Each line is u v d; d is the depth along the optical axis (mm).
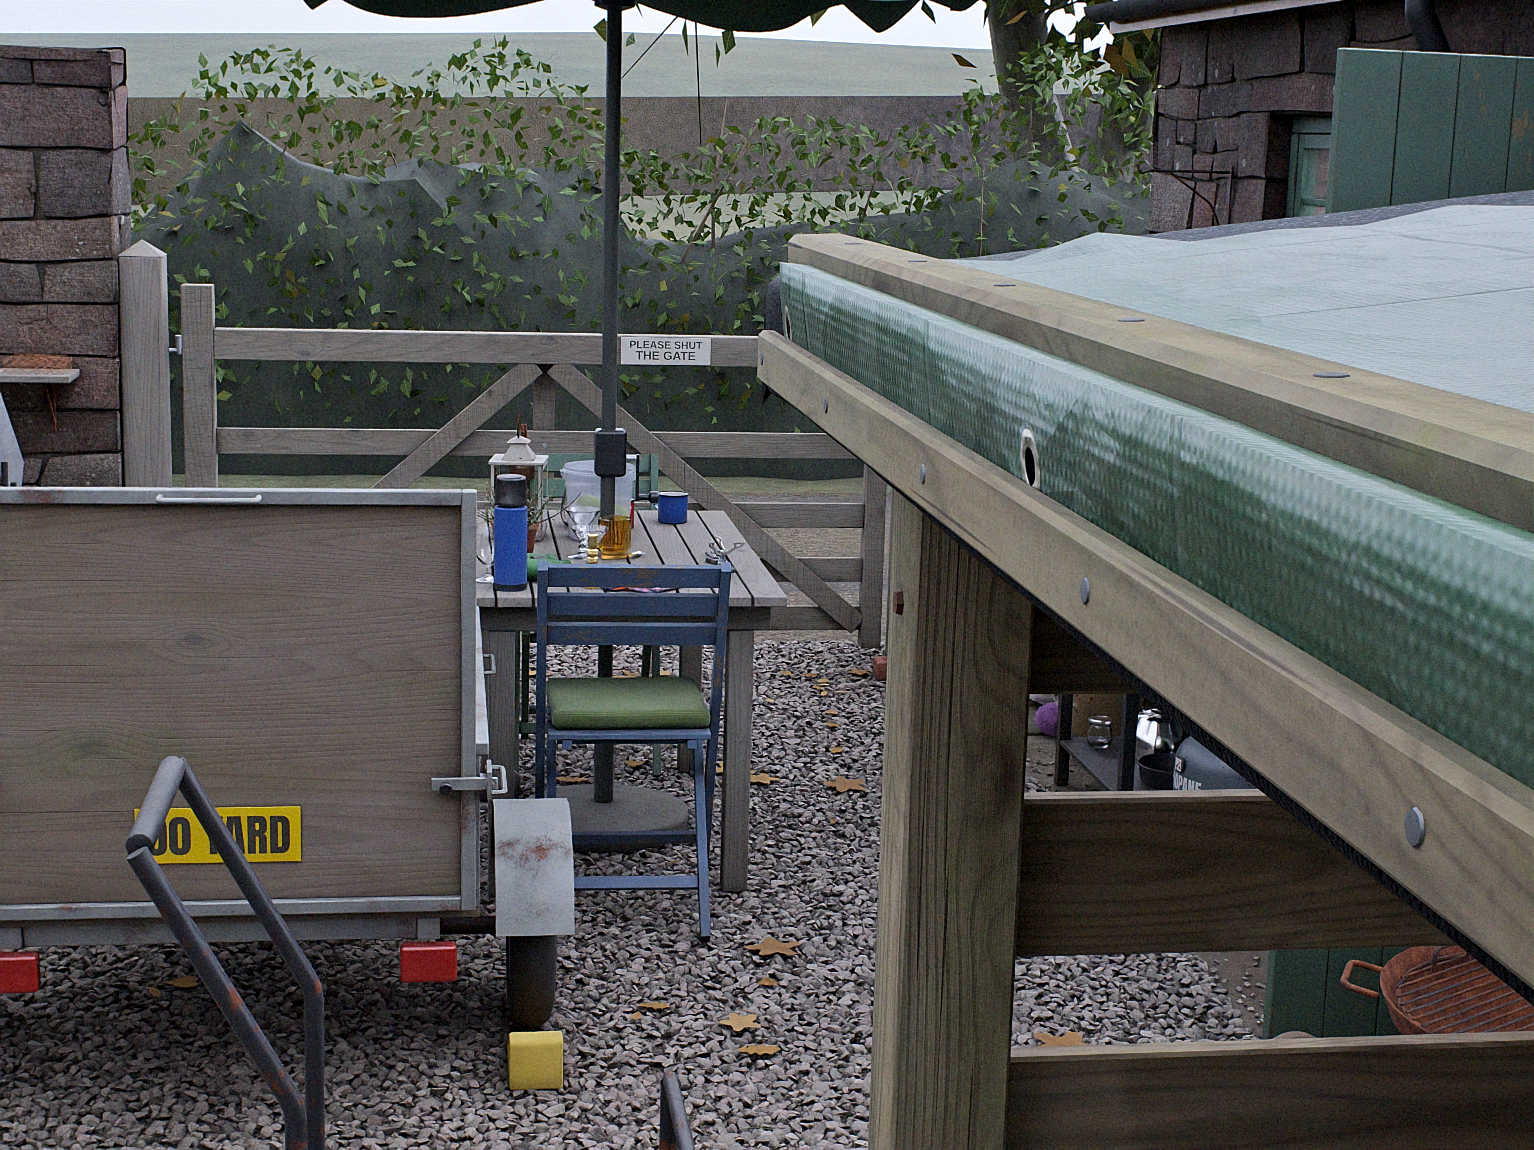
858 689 7321
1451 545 393
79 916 3812
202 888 3846
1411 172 3848
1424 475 445
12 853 3784
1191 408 572
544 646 4884
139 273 7015
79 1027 4419
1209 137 7244
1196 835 1342
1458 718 399
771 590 5189
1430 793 387
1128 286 1017
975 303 820
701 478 7445
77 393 7040
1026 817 1324
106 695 3748
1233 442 504
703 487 7452
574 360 7305
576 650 7807
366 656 3797
